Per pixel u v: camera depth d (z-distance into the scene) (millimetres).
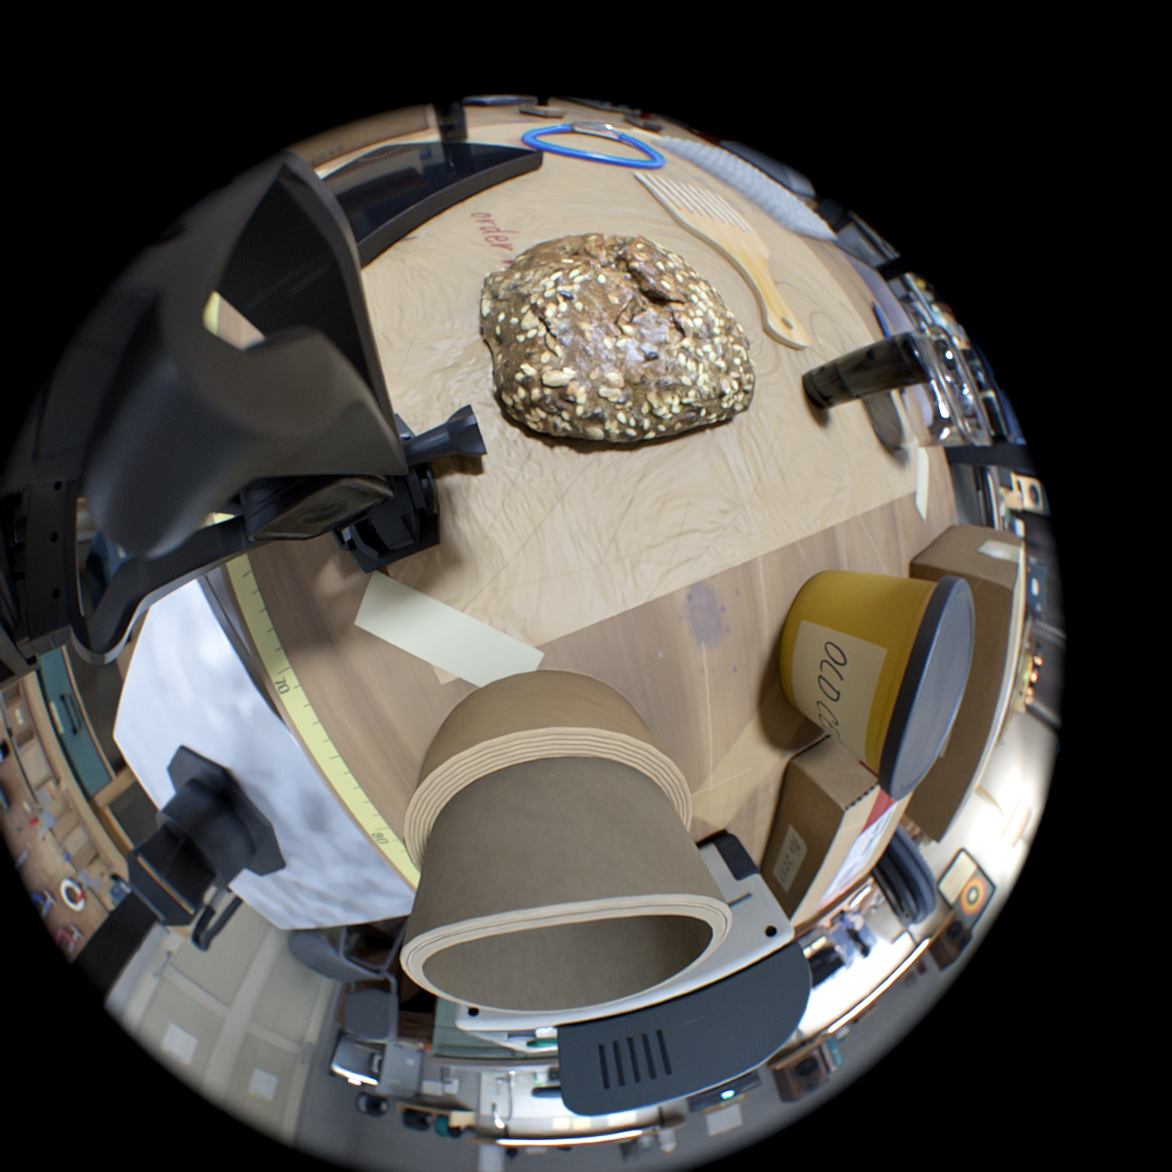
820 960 531
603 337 73
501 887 53
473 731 101
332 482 54
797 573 125
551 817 68
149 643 225
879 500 110
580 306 68
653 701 140
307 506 60
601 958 85
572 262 59
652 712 142
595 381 82
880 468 104
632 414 90
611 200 61
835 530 118
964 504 468
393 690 137
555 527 120
